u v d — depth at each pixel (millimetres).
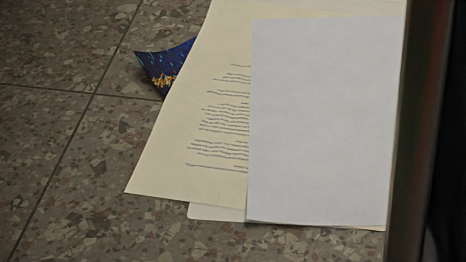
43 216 743
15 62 898
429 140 294
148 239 721
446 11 260
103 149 800
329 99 837
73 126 824
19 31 936
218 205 745
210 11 946
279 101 837
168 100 838
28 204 754
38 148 804
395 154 310
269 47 898
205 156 788
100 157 793
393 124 809
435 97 281
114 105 844
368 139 796
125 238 723
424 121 291
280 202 743
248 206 735
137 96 853
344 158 779
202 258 705
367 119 815
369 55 883
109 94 857
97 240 722
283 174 766
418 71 281
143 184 766
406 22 275
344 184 757
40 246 719
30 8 967
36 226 735
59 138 813
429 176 304
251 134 805
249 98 842
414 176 308
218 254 708
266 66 876
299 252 707
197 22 939
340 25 920
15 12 962
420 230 322
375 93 841
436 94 280
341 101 834
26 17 955
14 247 719
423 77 281
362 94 841
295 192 751
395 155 310
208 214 738
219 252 709
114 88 863
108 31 932
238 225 729
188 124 818
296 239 717
